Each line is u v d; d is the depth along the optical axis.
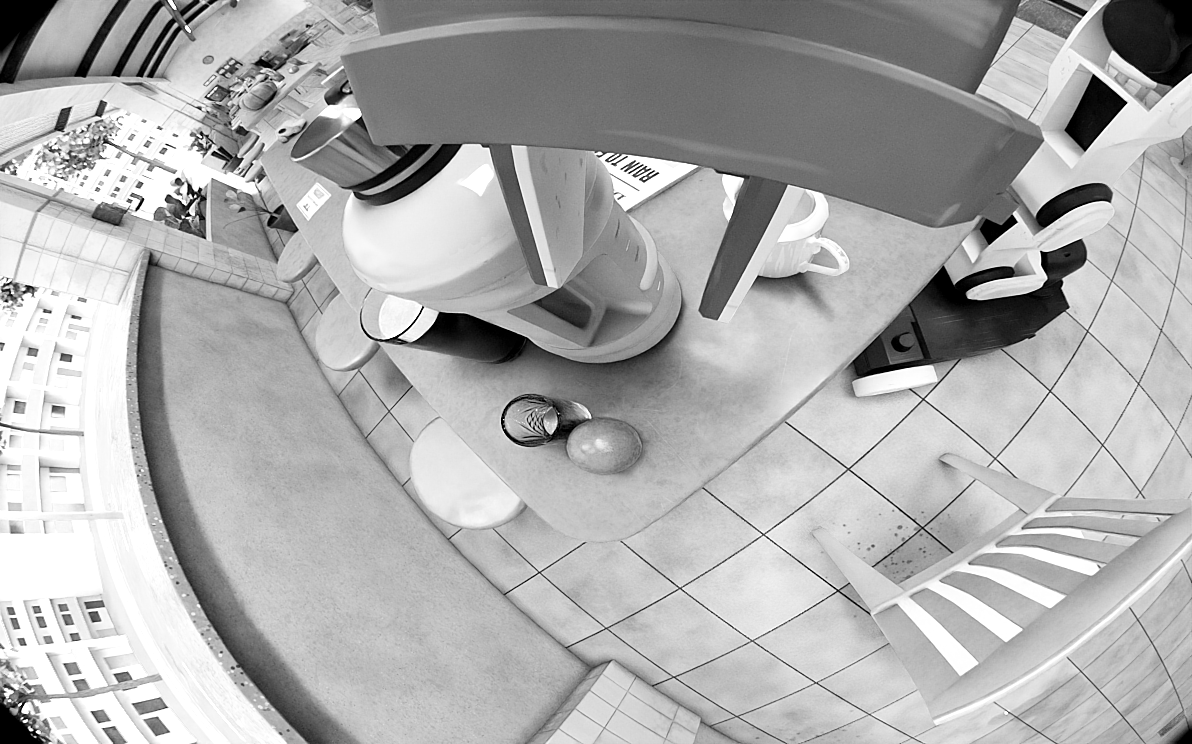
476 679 0.723
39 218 0.457
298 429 1.175
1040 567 0.242
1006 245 0.437
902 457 0.860
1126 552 0.146
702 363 0.326
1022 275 0.582
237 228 1.911
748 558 0.934
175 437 0.728
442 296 0.157
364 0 5.437
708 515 0.992
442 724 0.527
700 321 0.332
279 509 0.839
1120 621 0.408
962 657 0.377
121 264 0.947
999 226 0.475
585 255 0.177
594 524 0.329
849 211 0.305
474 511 0.709
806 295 0.307
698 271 0.341
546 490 0.348
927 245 0.277
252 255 1.804
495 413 0.379
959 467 0.716
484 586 1.111
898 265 0.284
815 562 0.876
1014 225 0.401
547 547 1.114
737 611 0.907
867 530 0.851
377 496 1.183
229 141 3.852
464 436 0.386
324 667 0.512
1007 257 0.510
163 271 1.131
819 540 0.825
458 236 0.130
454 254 0.135
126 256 0.947
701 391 0.322
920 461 0.841
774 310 0.314
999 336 0.683
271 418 1.111
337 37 4.863
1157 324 0.571
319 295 1.730
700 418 0.318
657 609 0.976
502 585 1.136
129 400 0.608
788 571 0.893
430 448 0.767
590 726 0.648
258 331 1.442
